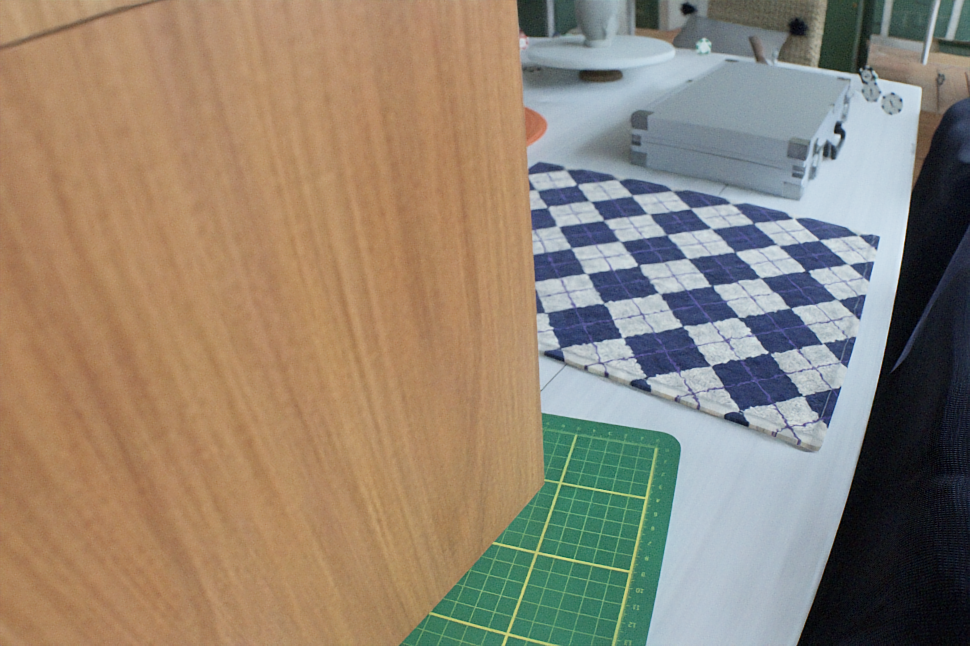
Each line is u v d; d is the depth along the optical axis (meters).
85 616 0.139
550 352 0.453
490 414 0.279
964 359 0.355
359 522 0.226
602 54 1.012
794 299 0.479
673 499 0.337
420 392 0.232
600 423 0.392
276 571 0.197
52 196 0.108
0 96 0.093
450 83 0.191
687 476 0.353
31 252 0.107
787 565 0.295
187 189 0.133
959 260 0.632
